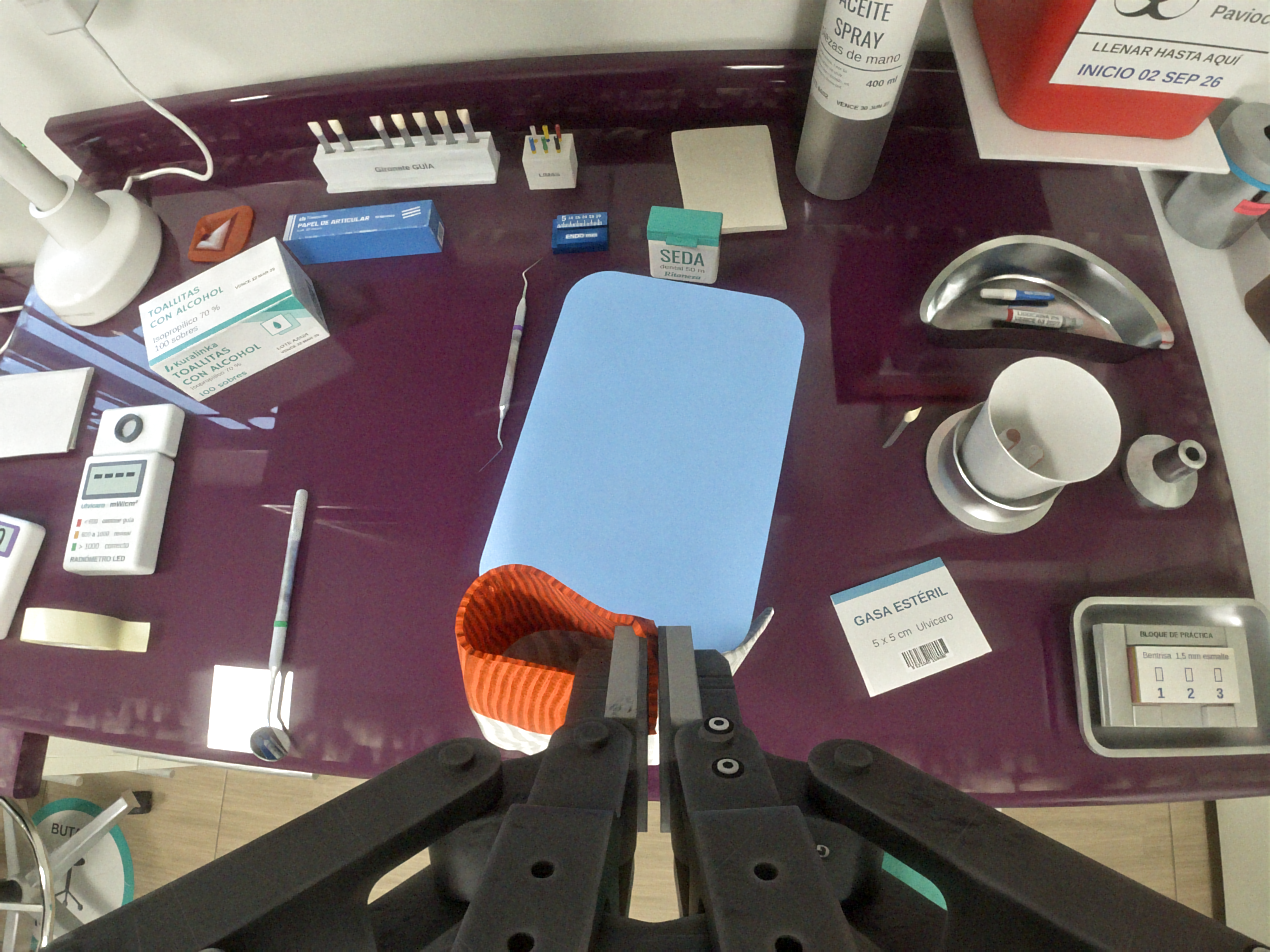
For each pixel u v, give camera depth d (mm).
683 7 448
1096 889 63
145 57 482
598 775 87
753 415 263
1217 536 369
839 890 85
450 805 81
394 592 400
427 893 90
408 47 484
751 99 482
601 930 65
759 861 65
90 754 612
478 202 494
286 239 460
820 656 368
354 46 482
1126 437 394
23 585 416
